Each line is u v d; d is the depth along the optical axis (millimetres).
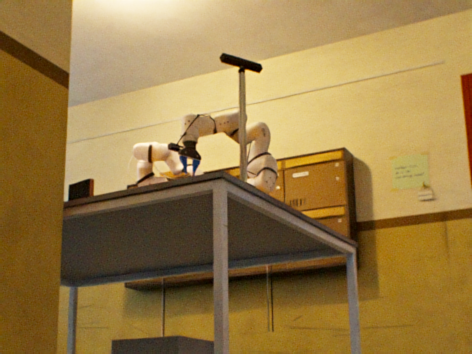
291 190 4536
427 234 4232
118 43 4794
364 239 4403
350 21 4532
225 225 2365
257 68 2712
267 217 2858
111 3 4333
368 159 4503
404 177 4367
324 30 4637
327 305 4422
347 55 4727
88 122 5649
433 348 4077
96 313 5216
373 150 4500
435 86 4403
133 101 5483
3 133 2208
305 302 4492
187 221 2915
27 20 2372
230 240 3225
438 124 4343
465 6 4369
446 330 4066
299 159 4552
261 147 3666
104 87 5430
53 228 2356
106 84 5381
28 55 2354
